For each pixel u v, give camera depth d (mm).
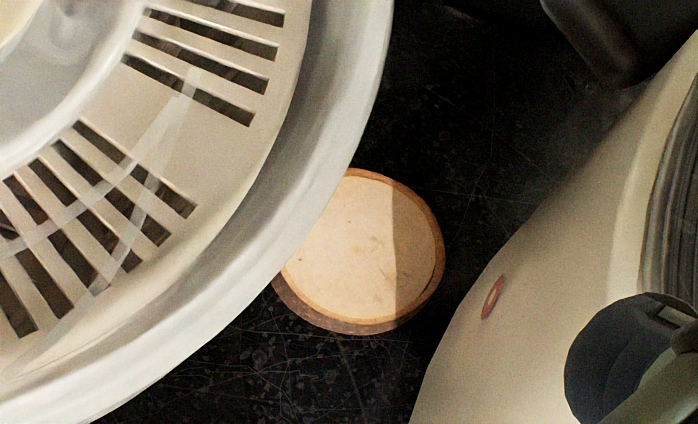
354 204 543
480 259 555
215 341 523
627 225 377
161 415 510
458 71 578
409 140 564
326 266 533
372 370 532
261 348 525
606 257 378
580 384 158
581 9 425
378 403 528
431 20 582
